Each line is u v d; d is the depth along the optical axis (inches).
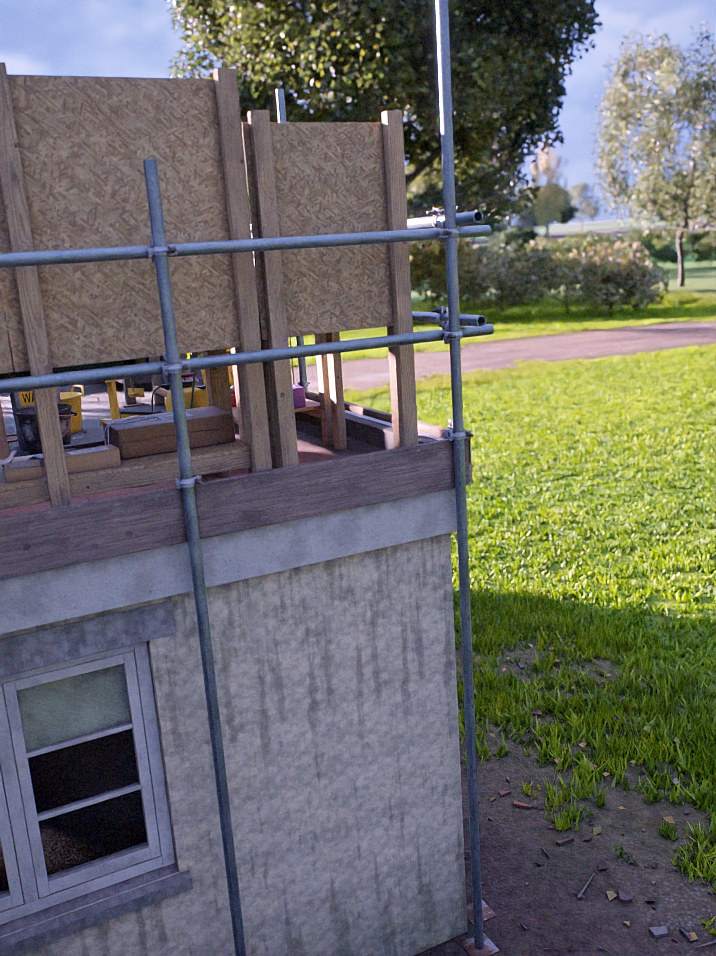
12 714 141.69
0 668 136.91
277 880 166.75
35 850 147.57
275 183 147.01
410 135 1642.76
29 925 147.29
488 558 409.27
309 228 151.04
